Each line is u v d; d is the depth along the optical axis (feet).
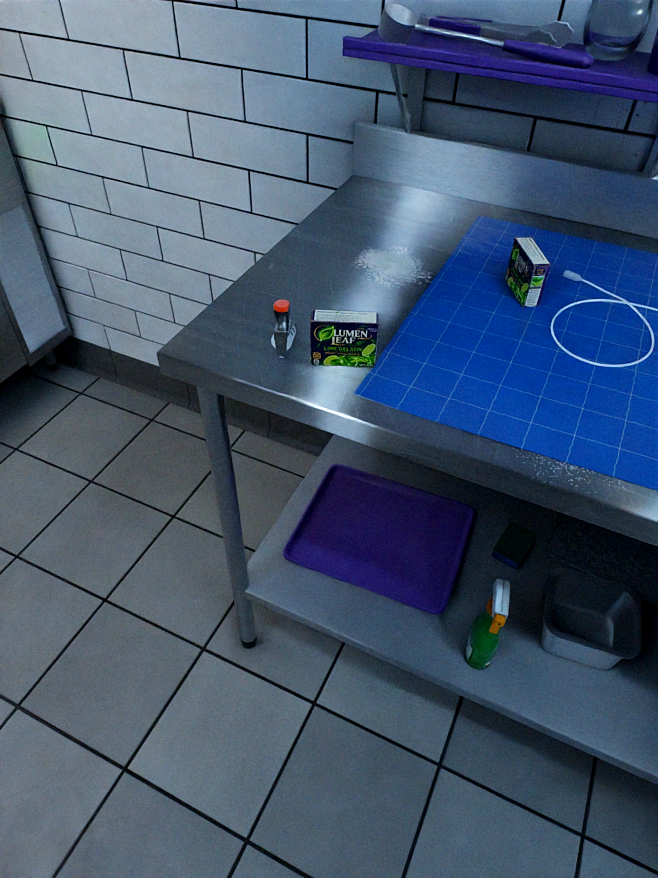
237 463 6.331
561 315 3.056
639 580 4.428
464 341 2.894
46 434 6.582
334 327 2.605
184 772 4.302
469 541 4.659
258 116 4.354
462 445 2.426
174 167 4.952
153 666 4.827
